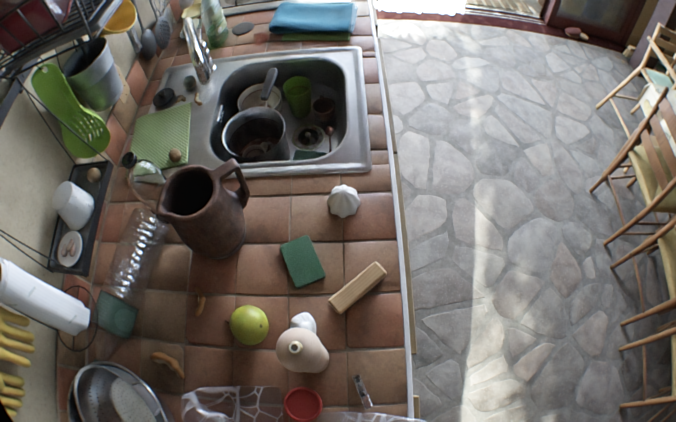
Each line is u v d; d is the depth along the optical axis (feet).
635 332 4.457
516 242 5.412
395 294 2.124
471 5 8.575
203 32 3.414
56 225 1.813
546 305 4.893
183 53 3.259
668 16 5.327
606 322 4.631
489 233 5.504
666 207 3.962
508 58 7.486
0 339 0.962
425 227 5.589
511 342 4.674
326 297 2.127
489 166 6.085
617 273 5.015
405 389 1.853
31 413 1.127
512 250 5.352
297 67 3.162
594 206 5.655
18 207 1.435
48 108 1.638
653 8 6.538
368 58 3.073
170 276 2.191
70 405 1.418
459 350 4.683
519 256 5.299
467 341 4.737
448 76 7.134
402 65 7.287
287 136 3.265
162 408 1.532
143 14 2.837
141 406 1.656
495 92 6.942
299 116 3.333
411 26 7.980
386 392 1.849
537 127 6.506
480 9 8.465
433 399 4.369
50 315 1.340
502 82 7.088
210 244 1.966
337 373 1.912
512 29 8.093
